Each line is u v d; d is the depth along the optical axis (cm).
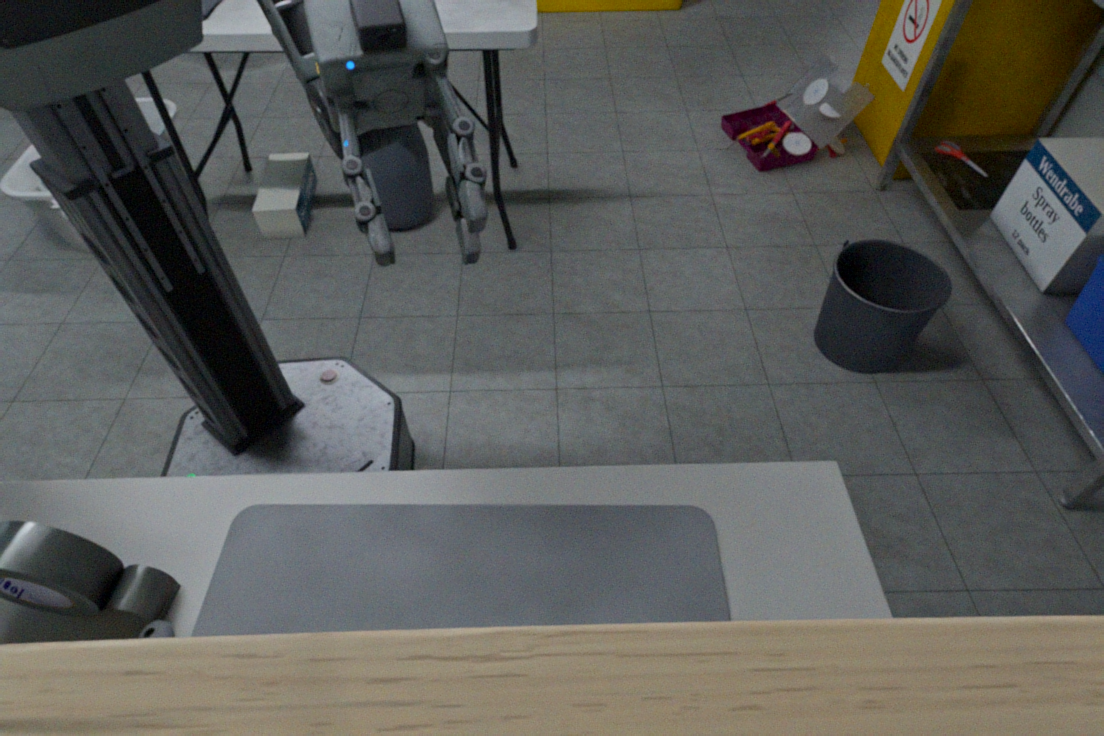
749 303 211.2
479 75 308.8
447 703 11.3
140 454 176.1
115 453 176.3
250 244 231.3
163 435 179.9
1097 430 155.1
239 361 133.7
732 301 211.8
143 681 11.5
